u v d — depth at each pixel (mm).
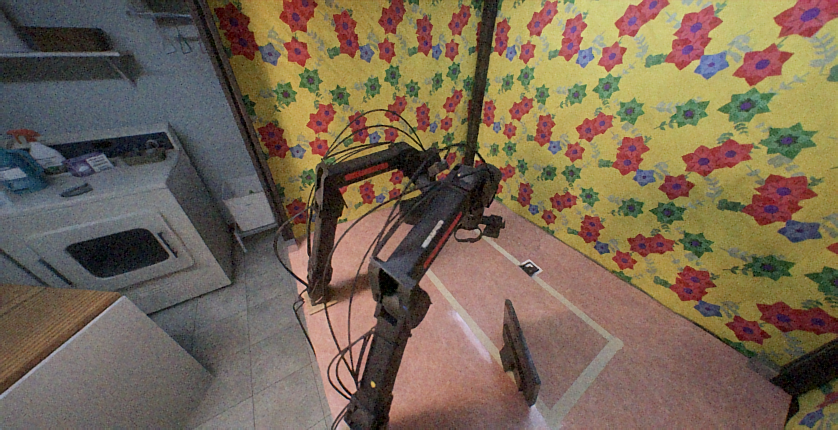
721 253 667
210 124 1976
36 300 910
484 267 944
